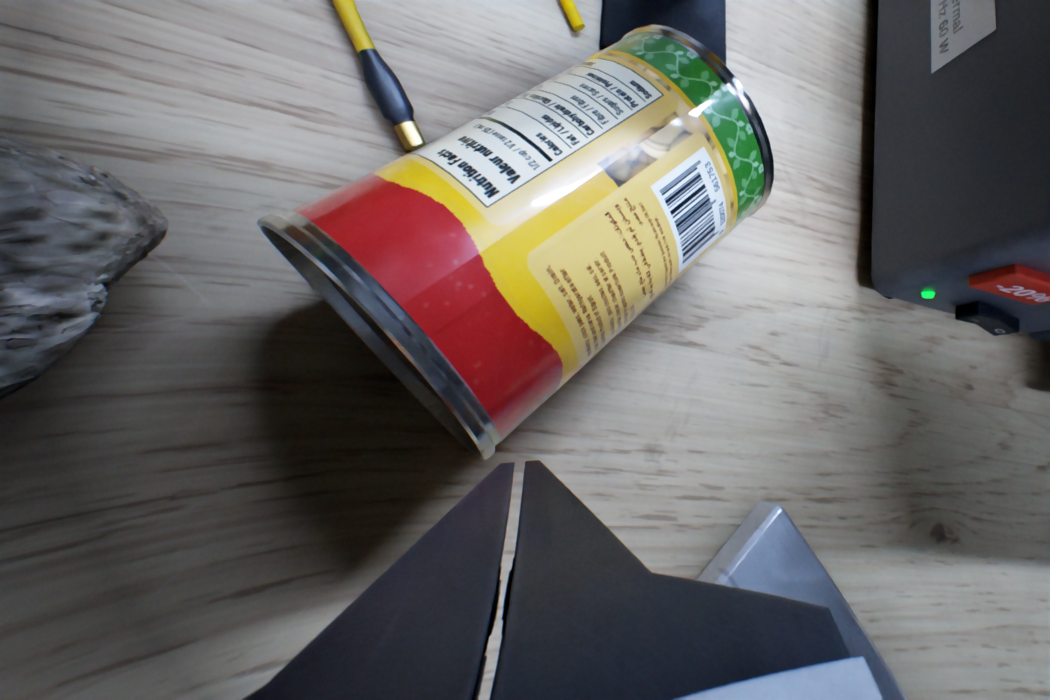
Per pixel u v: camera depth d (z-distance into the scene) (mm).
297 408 173
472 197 141
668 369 223
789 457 236
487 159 148
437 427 185
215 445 167
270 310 177
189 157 181
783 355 248
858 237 287
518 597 78
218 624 162
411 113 202
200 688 160
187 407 167
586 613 75
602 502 200
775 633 75
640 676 68
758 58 291
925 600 246
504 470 113
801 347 254
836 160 295
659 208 164
